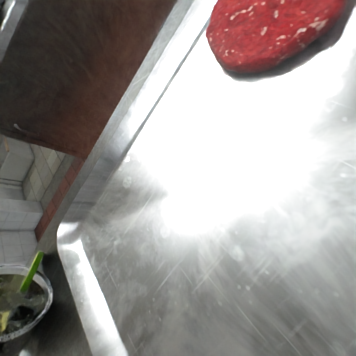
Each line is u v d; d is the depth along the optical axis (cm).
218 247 13.6
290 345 10.4
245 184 13.5
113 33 121.8
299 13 12.4
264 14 13.7
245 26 14.2
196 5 17.9
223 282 13.0
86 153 154.2
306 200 11.4
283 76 13.6
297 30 12.1
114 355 15.8
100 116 145.1
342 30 12.2
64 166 219.1
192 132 16.9
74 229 22.7
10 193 254.2
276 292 11.3
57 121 129.3
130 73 141.5
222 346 12.2
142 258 17.1
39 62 107.9
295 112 12.7
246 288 12.1
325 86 12.0
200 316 13.3
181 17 21.4
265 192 12.7
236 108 15.1
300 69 13.1
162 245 16.2
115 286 18.1
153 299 15.6
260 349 11.1
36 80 111.3
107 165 21.3
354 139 10.7
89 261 20.9
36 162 264.6
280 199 12.1
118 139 20.6
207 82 17.1
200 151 16.1
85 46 116.7
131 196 19.4
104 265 19.5
